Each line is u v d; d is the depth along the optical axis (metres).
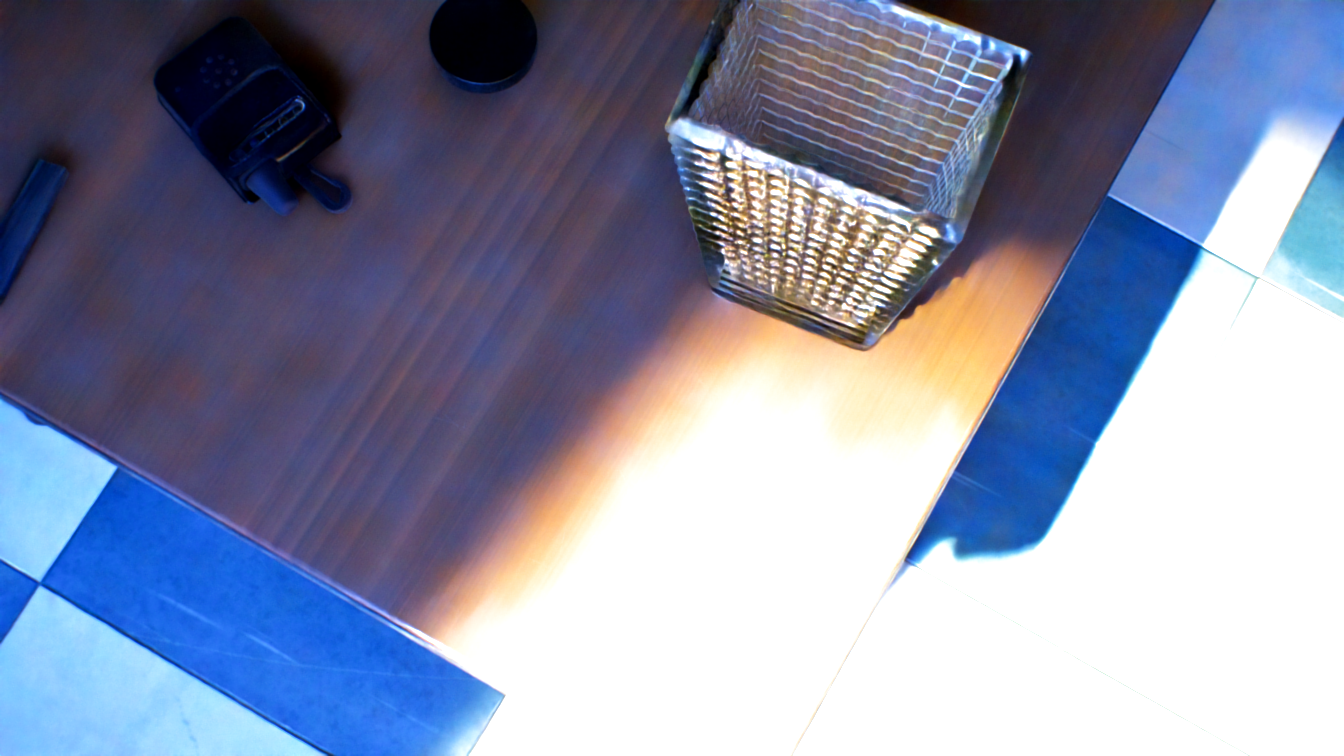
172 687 1.639
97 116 1.406
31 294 1.372
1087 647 1.670
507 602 1.328
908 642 1.667
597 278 1.387
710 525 1.346
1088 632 1.673
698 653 1.324
